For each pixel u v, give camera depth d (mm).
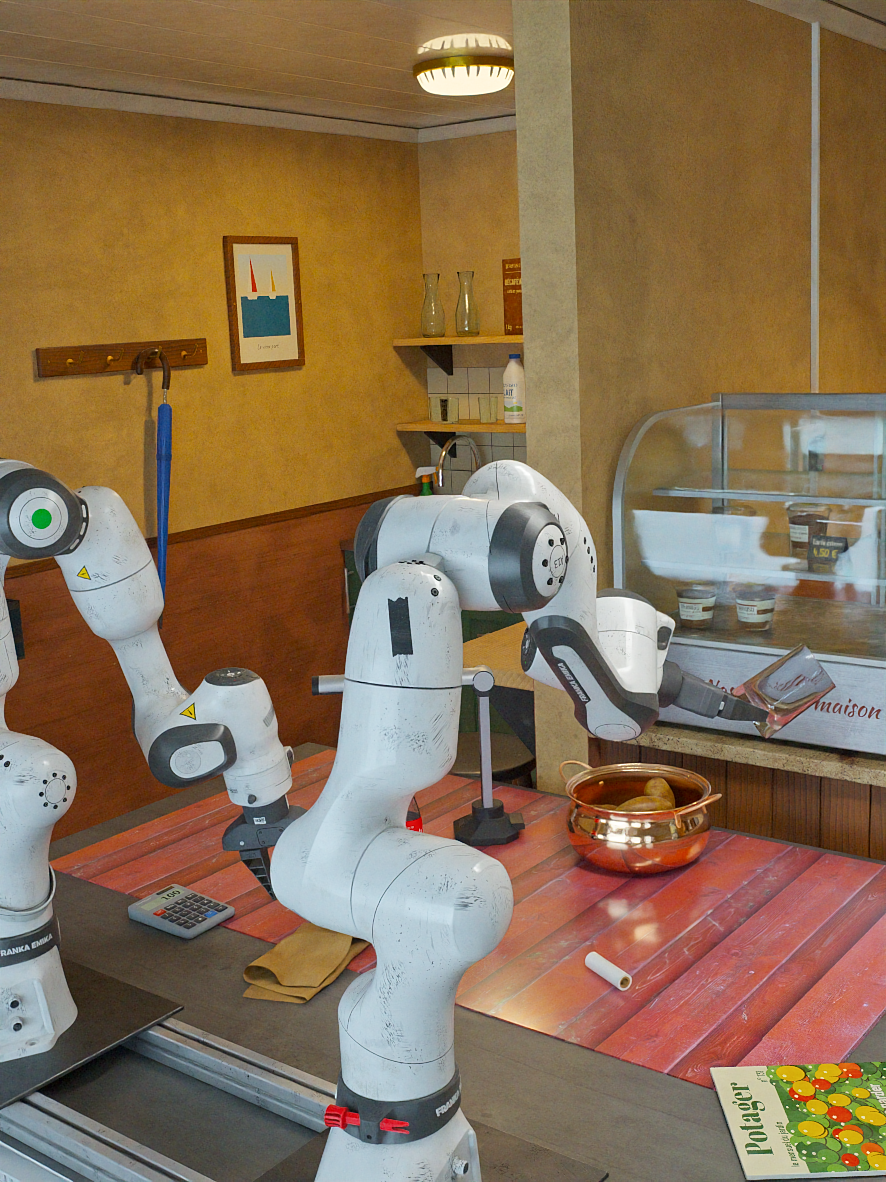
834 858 2250
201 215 4410
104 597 1678
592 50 2485
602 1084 1630
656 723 2647
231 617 4670
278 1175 1406
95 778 4256
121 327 4191
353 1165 1269
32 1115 1542
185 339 4378
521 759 3099
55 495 1564
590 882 2202
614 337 2632
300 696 4984
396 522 1338
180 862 2357
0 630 1611
